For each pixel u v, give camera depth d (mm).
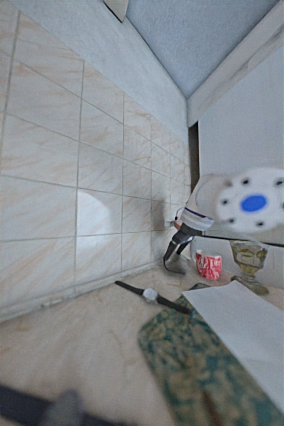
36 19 235
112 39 359
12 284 202
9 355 137
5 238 199
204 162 554
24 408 94
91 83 308
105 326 185
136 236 389
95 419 90
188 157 652
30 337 162
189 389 109
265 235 376
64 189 261
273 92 340
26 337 162
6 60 204
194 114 624
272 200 118
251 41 400
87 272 285
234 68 452
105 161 327
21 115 217
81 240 279
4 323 182
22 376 118
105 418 92
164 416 94
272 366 123
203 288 286
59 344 154
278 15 335
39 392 107
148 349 147
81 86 291
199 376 119
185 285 308
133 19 404
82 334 170
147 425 89
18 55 215
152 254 435
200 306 224
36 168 230
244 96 406
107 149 332
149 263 424
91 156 302
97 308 224
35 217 227
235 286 291
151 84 474
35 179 229
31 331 171
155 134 473
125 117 378
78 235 276
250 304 227
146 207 424
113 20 364
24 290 211
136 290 278
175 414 93
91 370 127
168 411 96
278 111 331
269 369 121
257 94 374
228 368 125
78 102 285
